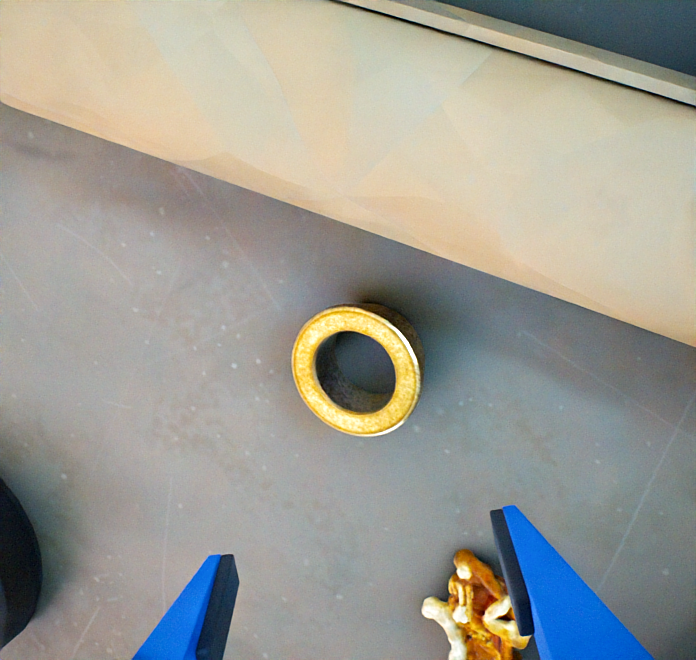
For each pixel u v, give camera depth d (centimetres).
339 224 29.7
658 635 29.2
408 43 23.5
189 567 34.9
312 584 33.2
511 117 22.6
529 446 29.2
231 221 30.9
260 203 30.4
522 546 16.8
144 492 34.8
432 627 32.0
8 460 36.7
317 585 33.2
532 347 28.5
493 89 22.8
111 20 25.3
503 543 17.4
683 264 21.7
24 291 34.5
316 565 33.0
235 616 34.7
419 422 30.3
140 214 32.0
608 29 25.6
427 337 29.6
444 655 32.1
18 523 36.4
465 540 30.8
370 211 24.5
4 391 36.0
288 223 30.3
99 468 35.2
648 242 21.8
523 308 28.3
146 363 33.4
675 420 27.5
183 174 31.1
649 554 28.7
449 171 23.0
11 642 39.2
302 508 32.6
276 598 33.9
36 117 32.6
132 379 33.8
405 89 23.2
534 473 29.4
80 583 37.0
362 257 29.7
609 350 27.7
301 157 24.4
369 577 32.3
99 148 32.0
